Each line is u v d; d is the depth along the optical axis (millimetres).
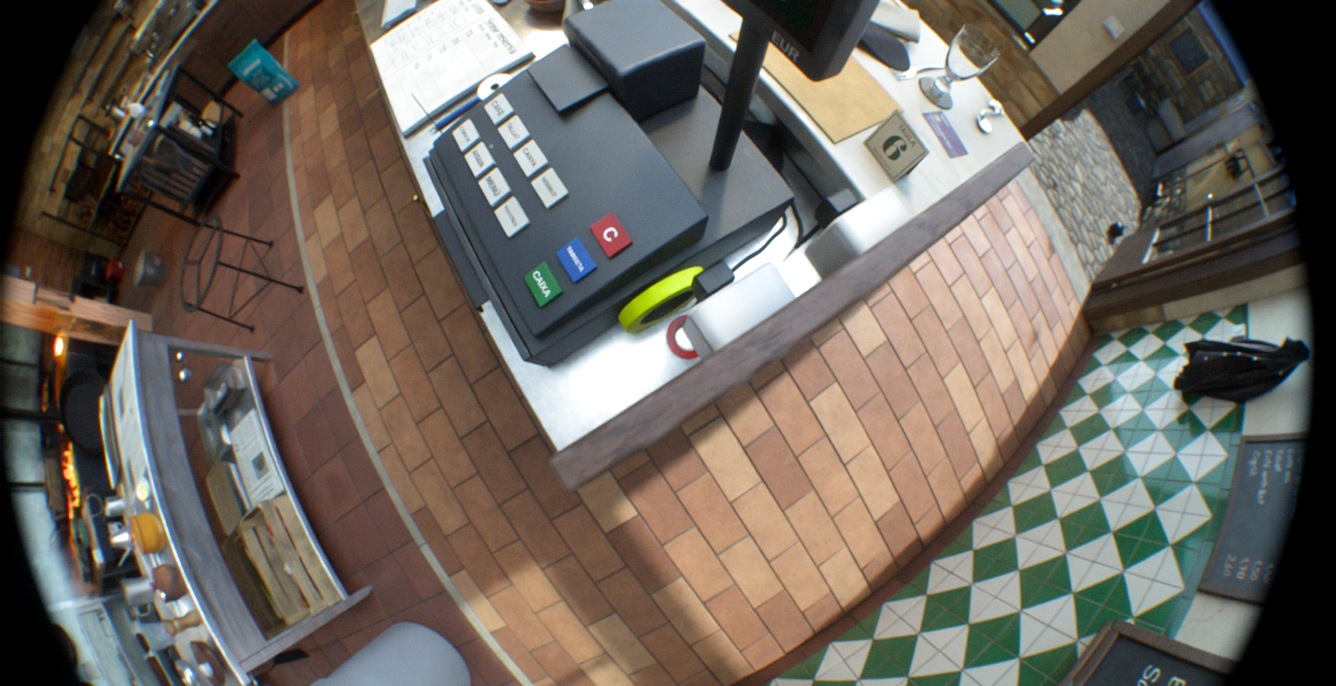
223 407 1124
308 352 1428
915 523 1362
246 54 1077
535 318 426
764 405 1412
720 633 1319
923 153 380
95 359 850
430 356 1425
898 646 979
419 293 1451
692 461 1390
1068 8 605
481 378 1421
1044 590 697
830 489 1377
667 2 496
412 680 971
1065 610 569
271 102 1548
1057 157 1570
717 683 1292
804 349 1429
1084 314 1441
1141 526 497
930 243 187
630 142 411
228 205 1523
